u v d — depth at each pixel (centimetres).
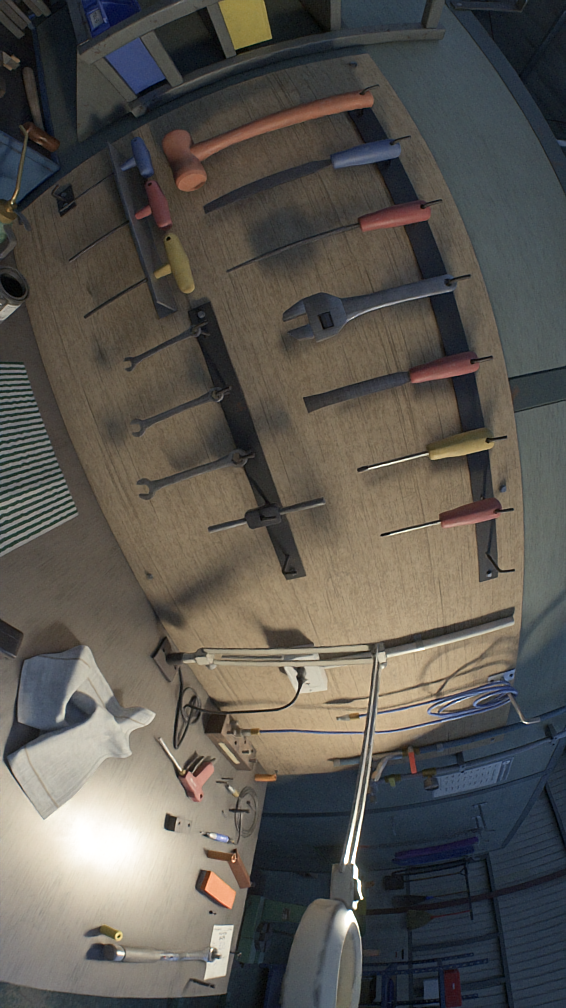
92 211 39.4
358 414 49.0
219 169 35.9
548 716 68.1
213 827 58.5
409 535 55.3
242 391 49.9
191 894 41.4
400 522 54.6
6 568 38.1
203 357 48.4
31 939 13.3
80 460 57.8
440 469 50.4
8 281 38.5
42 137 28.6
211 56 25.7
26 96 22.7
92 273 44.2
